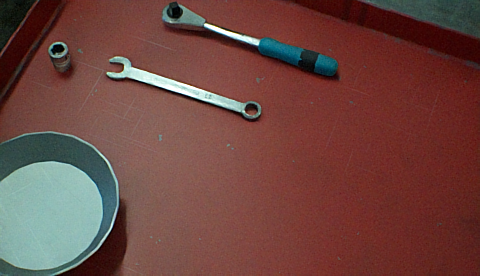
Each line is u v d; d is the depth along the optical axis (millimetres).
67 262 717
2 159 749
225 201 762
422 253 739
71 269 726
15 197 747
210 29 847
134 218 751
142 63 838
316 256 736
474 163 787
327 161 785
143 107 811
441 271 731
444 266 734
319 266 731
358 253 738
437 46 844
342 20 868
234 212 756
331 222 753
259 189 768
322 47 852
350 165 783
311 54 820
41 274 689
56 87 821
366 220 755
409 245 743
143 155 784
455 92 827
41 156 763
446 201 766
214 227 748
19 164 760
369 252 739
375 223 753
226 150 789
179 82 820
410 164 785
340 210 759
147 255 734
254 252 737
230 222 751
